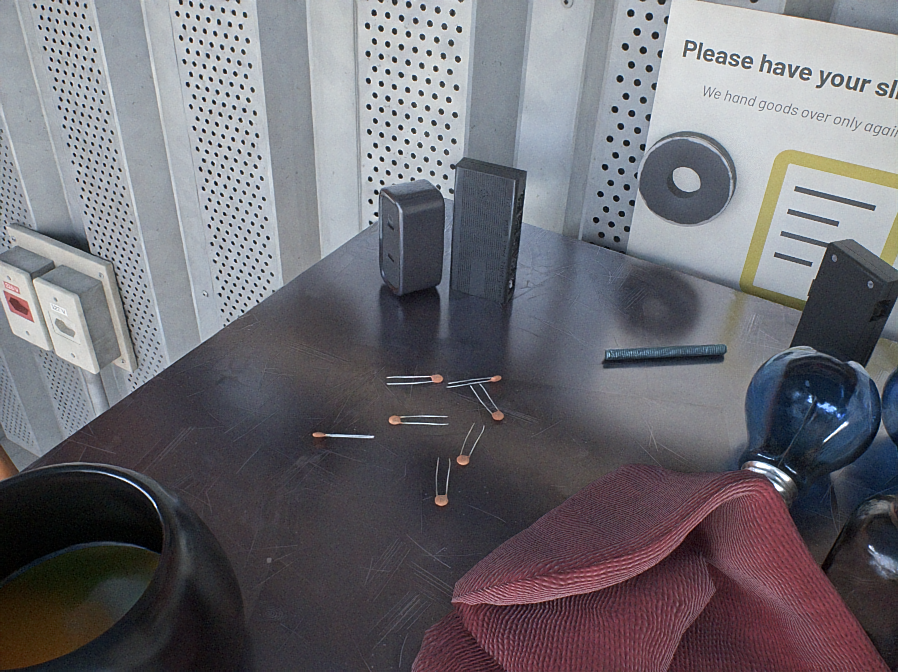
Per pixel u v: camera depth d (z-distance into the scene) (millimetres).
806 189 482
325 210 745
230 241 781
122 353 978
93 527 307
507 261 463
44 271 939
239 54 650
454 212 459
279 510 345
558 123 581
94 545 309
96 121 788
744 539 280
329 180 723
